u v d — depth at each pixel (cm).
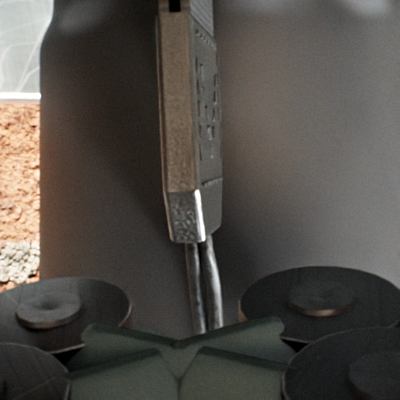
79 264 15.6
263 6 14.3
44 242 16.9
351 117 14.7
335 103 14.6
